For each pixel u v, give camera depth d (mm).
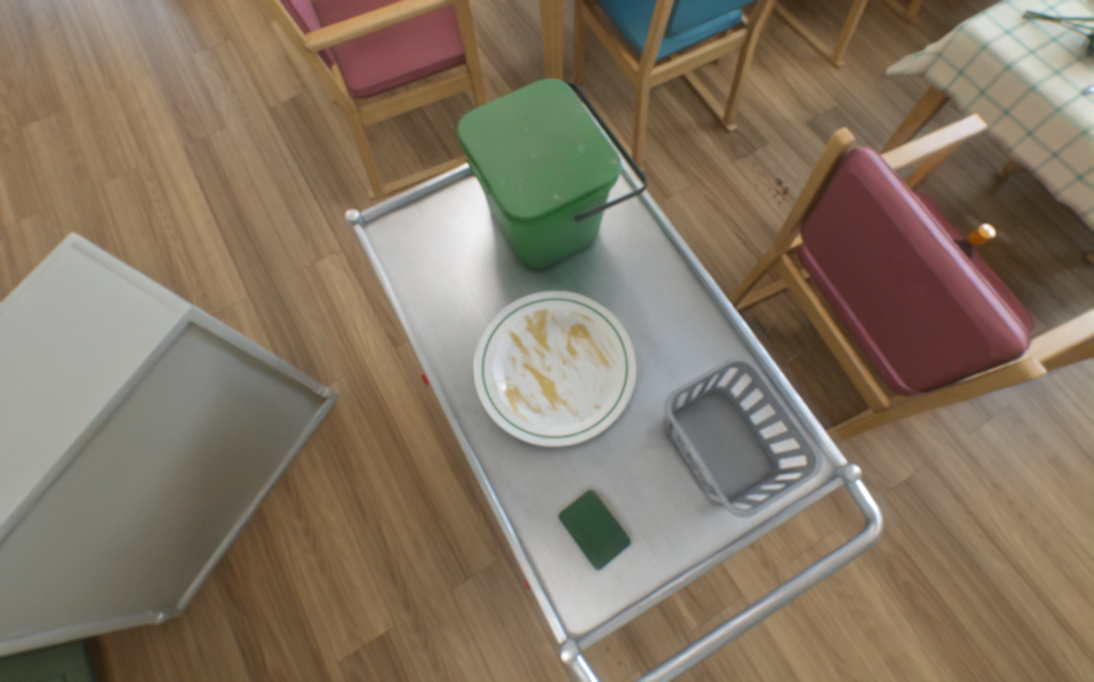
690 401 841
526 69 2275
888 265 1072
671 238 954
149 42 2370
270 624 1573
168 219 2055
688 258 932
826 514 1647
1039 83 1264
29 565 1063
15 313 1091
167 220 2053
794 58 2268
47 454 992
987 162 2071
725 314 907
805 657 1518
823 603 1563
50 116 2238
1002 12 1342
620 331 870
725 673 1508
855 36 2303
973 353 966
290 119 2208
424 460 1726
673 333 903
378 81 1680
